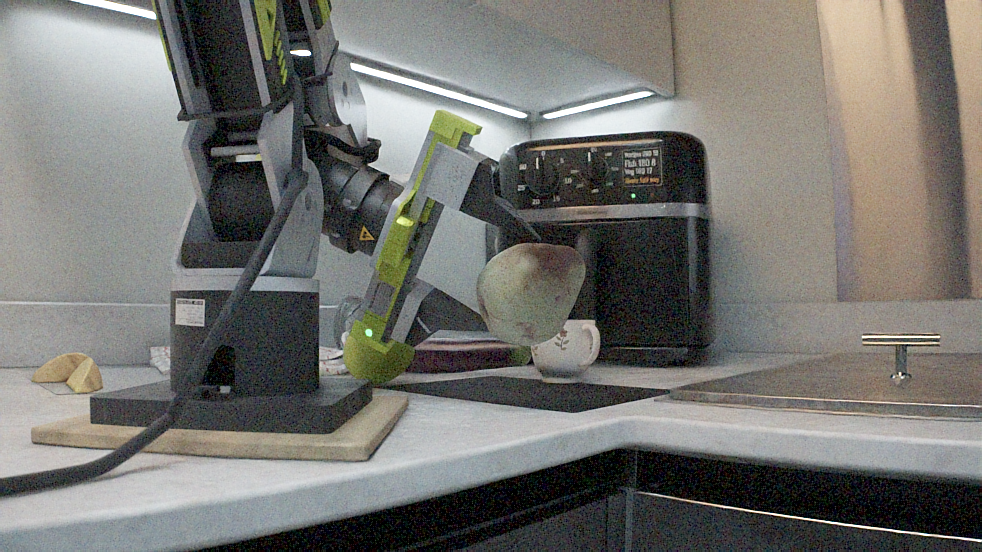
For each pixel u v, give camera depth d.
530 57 1.067
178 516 0.242
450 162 0.470
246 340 0.376
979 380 0.506
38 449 0.313
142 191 0.871
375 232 0.486
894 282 0.936
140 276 0.866
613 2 1.074
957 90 0.870
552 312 0.464
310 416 0.347
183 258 0.398
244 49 0.407
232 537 0.257
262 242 0.328
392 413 0.425
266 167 0.397
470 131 0.471
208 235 0.431
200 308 0.375
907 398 0.419
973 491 0.351
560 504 0.440
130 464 0.297
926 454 0.331
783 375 0.630
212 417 0.347
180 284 0.384
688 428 0.436
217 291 0.374
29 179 0.762
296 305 0.397
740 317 1.102
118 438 0.324
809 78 1.039
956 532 0.326
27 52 0.757
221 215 0.420
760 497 0.449
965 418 0.371
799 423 0.407
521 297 0.457
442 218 1.267
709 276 0.856
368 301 0.522
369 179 0.490
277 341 0.385
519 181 0.916
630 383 0.670
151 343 0.859
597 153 0.879
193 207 0.414
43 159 0.775
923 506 0.371
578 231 0.881
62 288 0.790
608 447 0.446
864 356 0.825
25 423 0.382
